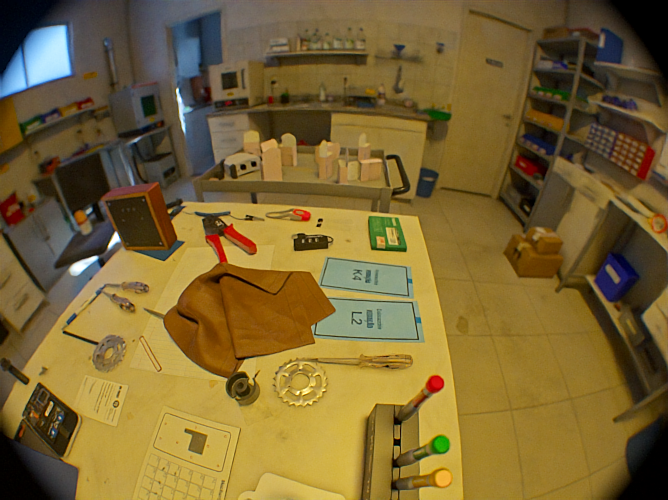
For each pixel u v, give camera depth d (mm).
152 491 152
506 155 2324
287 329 352
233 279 413
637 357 703
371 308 391
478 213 2336
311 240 503
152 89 2035
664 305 504
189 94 3339
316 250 505
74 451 151
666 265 677
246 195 2492
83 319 323
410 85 2072
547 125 1618
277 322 361
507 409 864
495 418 842
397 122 1875
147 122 2128
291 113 2423
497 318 1300
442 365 308
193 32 2839
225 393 271
